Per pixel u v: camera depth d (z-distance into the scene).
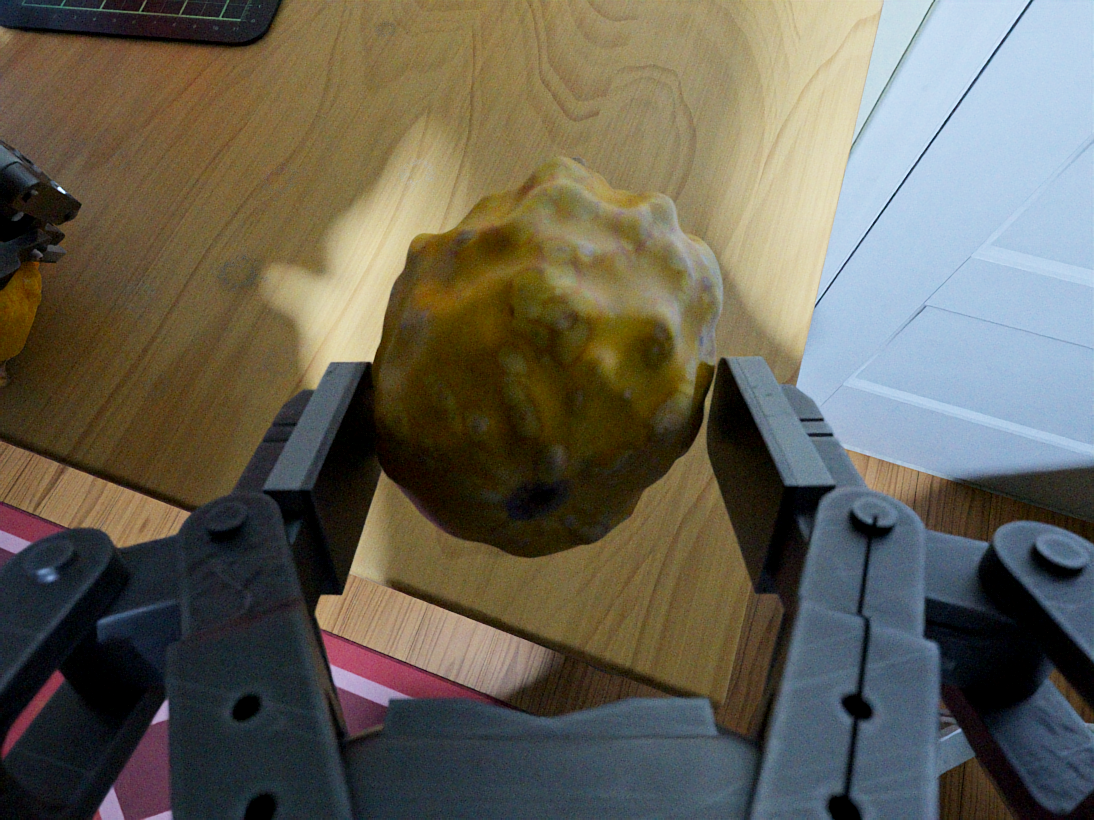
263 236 0.316
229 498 0.082
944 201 0.653
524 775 0.054
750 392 0.102
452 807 0.052
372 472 0.115
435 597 0.248
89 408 0.284
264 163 0.333
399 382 0.094
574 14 0.366
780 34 0.354
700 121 0.333
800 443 0.091
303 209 0.321
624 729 0.059
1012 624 0.071
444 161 0.329
